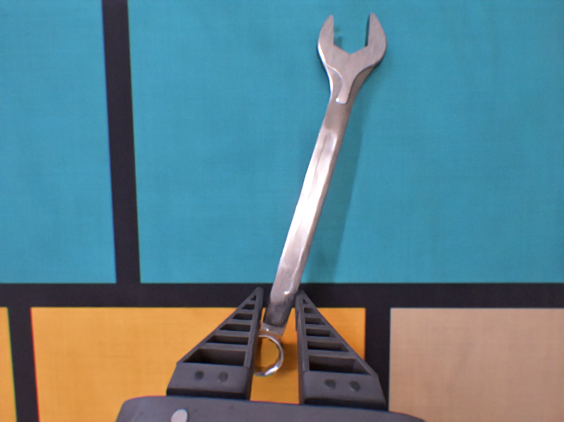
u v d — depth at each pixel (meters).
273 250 0.203
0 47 0.198
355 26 0.190
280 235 0.202
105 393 0.214
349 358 0.131
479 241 0.198
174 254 0.205
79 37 0.196
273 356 0.208
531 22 0.186
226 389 0.112
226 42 0.193
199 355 0.133
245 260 0.204
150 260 0.206
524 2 0.186
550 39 0.187
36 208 0.205
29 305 0.211
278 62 0.193
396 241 0.200
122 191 0.203
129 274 0.207
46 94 0.199
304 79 0.193
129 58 0.196
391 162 0.196
